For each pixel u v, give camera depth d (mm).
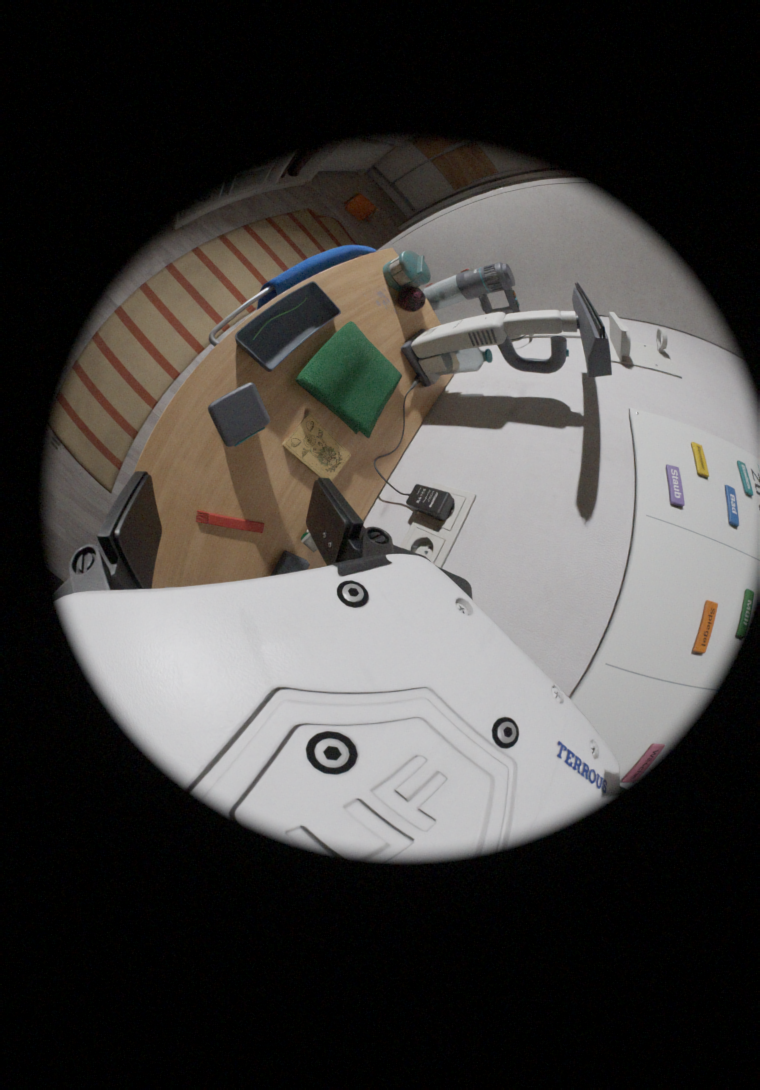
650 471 140
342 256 198
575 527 196
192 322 364
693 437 90
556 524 213
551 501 229
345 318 244
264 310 145
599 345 97
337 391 258
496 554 240
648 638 75
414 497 309
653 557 109
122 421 262
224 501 202
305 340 218
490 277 303
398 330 324
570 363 300
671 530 101
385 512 379
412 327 344
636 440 164
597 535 175
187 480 158
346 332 233
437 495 288
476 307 558
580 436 236
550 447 260
